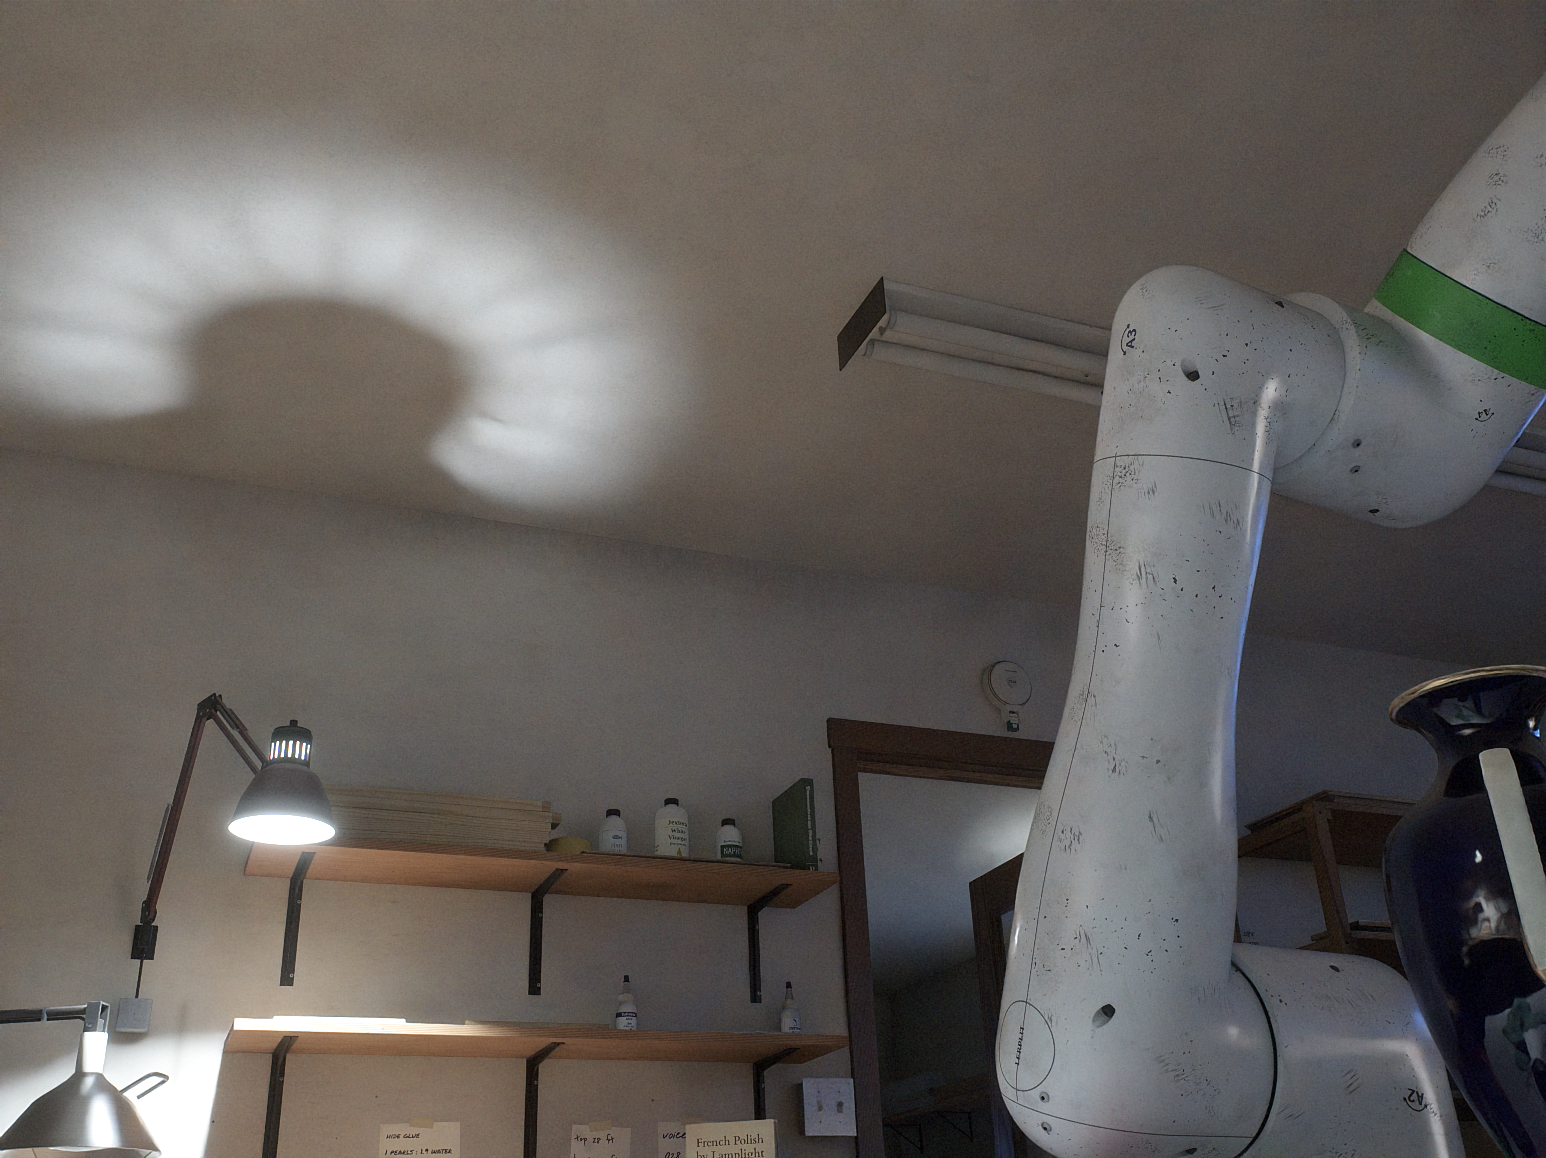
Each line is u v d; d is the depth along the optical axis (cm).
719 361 289.0
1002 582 382.6
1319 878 340.1
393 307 269.7
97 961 273.0
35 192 239.1
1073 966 81.5
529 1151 286.8
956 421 312.0
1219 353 84.8
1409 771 418.8
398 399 296.5
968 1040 789.3
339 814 286.5
